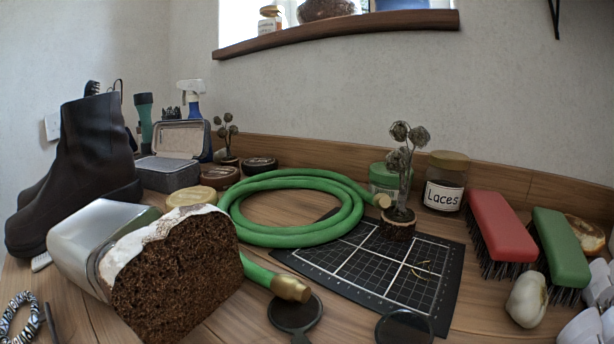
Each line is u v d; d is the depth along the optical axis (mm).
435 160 267
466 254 195
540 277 98
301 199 344
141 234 101
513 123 254
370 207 314
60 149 184
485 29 237
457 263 181
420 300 148
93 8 407
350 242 232
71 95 449
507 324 101
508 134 263
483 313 121
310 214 299
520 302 94
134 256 89
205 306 136
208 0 534
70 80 431
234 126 466
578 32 122
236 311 147
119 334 99
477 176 291
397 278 175
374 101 375
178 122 442
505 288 137
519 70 225
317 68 416
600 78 116
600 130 142
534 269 144
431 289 157
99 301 121
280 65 461
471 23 246
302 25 379
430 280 167
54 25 291
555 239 128
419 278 172
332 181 376
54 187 173
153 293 98
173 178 346
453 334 112
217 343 117
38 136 357
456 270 173
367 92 377
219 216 146
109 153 248
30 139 326
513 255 137
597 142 151
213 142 643
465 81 282
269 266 201
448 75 294
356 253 214
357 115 400
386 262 197
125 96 633
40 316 54
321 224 244
